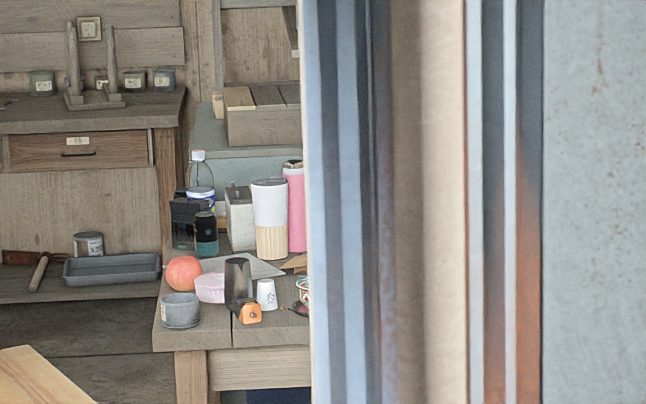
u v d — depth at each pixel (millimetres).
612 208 1329
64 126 5102
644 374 1368
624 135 1314
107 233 5835
